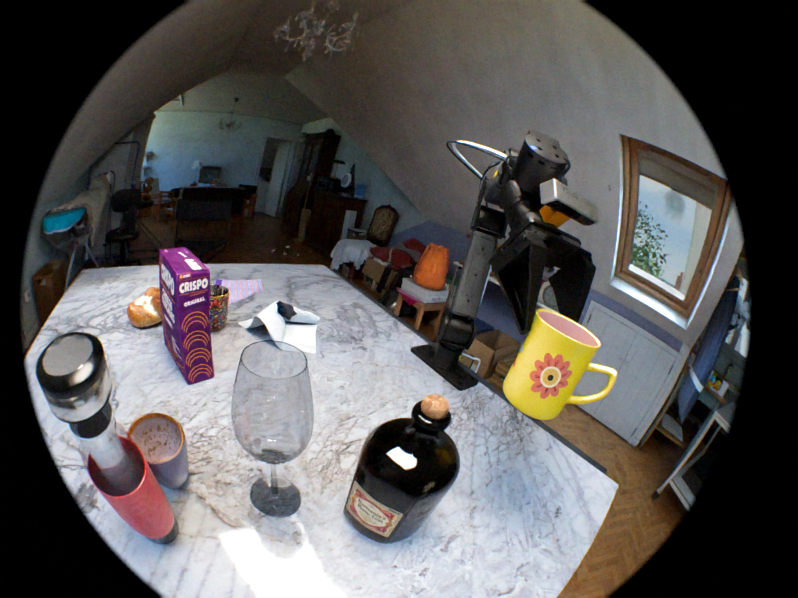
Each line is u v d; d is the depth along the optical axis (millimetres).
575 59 784
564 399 271
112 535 128
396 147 2672
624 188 1229
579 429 1736
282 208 7063
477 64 1283
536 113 1295
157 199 4395
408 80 1802
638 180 1118
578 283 314
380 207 3788
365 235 3935
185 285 385
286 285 1014
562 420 1826
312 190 5050
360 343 768
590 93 893
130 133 1886
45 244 985
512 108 1399
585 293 311
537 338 279
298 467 375
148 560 134
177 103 3647
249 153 5884
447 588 224
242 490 305
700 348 1073
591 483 406
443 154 2267
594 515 324
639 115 734
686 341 1233
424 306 2506
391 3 1123
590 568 633
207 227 4753
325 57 2115
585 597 476
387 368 689
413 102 1986
